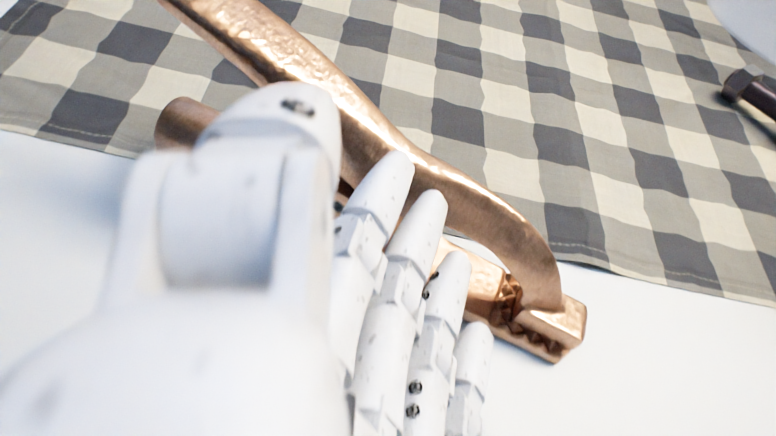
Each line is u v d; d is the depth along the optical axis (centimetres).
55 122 23.0
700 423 20.7
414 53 31.4
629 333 22.5
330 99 6.5
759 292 25.4
